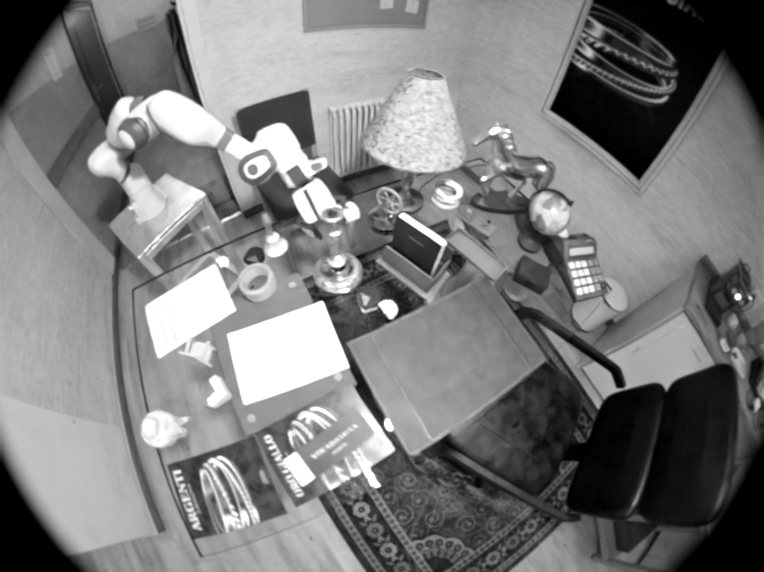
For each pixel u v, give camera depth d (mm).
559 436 802
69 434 629
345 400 653
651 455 461
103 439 830
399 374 699
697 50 453
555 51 1153
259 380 664
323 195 737
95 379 981
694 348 738
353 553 928
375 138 740
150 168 2323
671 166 899
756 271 579
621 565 608
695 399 415
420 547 958
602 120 1147
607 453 612
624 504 422
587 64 1032
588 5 783
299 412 627
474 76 1793
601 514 468
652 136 923
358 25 1213
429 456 1215
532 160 882
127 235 875
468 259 906
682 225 957
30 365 557
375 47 1395
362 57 1421
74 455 595
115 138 562
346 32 1235
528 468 745
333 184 1484
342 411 637
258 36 1030
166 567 706
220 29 895
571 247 871
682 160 826
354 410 618
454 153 739
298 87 1400
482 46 1567
